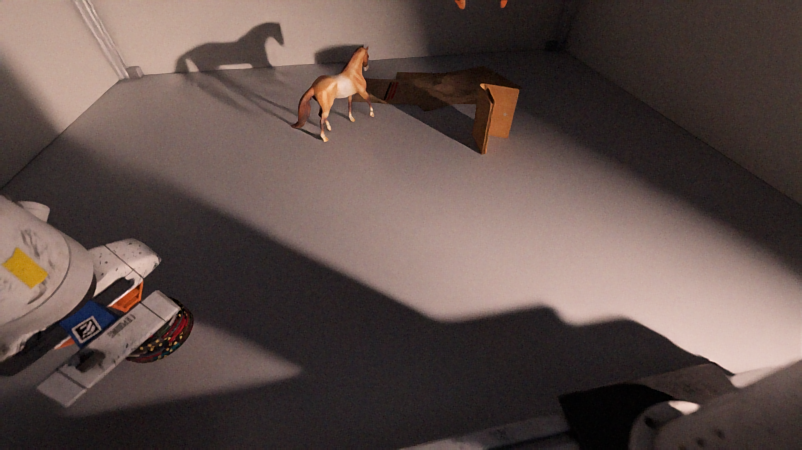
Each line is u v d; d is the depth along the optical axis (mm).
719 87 698
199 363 393
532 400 365
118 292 296
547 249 519
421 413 355
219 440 338
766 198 607
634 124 800
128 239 305
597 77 1003
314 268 492
